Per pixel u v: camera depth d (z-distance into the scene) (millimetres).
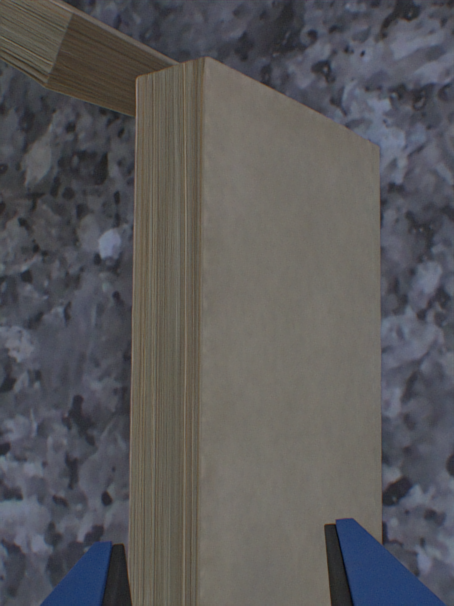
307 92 428
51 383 480
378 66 413
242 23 446
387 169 407
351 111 417
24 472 484
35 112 500
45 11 354
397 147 406
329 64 424
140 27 473
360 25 419
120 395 461
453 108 396
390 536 393
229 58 448
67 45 351
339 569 192
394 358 399
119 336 464
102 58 363
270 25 439
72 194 484
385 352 401
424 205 398
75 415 472
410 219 401
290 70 433
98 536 460
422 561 386
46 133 495
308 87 428
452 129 396
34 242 493
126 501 454
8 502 487
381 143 410
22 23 360
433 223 396
